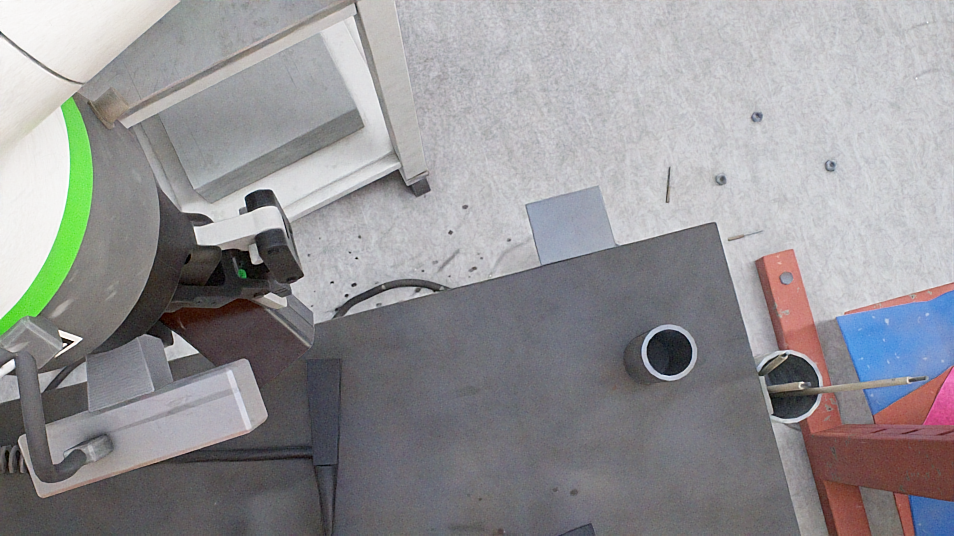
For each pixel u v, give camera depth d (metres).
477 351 0.902
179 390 0.427
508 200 1.778
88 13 0.249
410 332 0.904
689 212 1.775
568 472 0.891
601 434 0.894
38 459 0.354
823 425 1.688
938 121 1.792
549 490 0.890
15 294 0.325
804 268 1.765
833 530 1.686
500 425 0.895
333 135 1.530
